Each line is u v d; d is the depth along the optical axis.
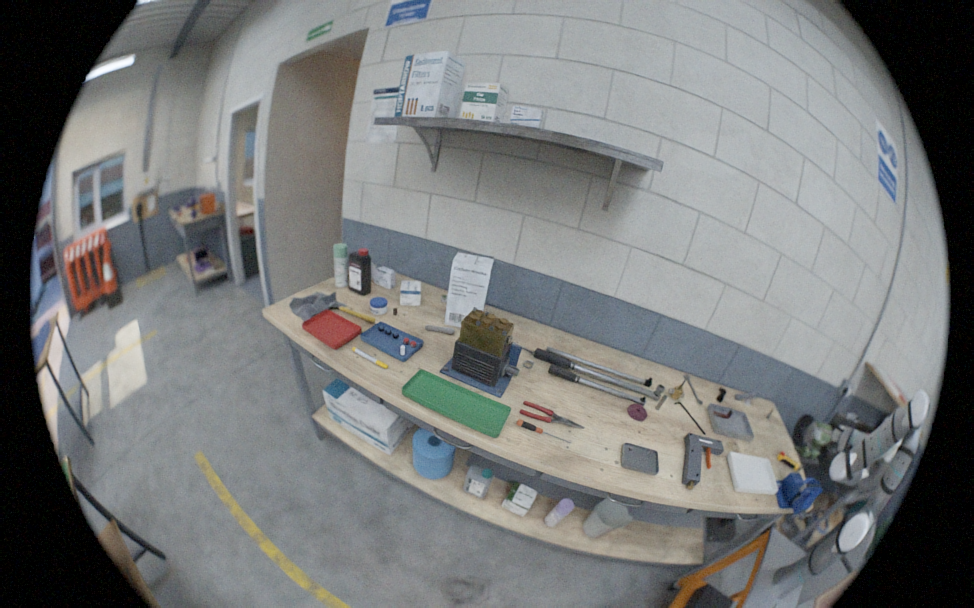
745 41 0.457
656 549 0.830
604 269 1.090
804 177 0.578
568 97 0.887
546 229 1.122
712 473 0.595
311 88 1.695
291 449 1.236
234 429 1.166
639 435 0.747
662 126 0.799
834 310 0.647
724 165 0.750
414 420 0.849
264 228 1.907
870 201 0.356
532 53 0.853
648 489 0.568
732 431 0.752
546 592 0.820
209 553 0.447
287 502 0.950
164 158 1.813
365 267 1.145
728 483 0.549
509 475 1.217
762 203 0.725
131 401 0.768
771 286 0.806
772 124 0.575
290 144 1.801
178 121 1.758
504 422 0.715
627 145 0.881
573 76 0.844
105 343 0.864
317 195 2.322
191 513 0.561
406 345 0.962
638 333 1.126
